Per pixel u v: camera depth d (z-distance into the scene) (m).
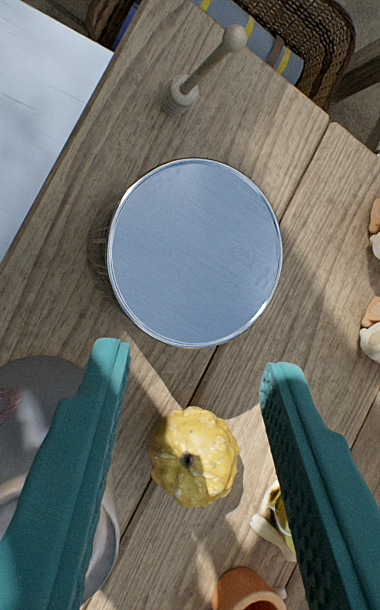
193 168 0.233
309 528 0.094
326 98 1.002
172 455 0.286
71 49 0.450
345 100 1.291
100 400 0.112
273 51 1.032
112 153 0.308
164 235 0.232
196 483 0.282
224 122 0.333
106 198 0.310
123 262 0.226
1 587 0.068
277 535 0.372
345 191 0.377
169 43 0.312
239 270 0.249
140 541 0.348
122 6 1.044
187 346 0.242
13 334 0.299
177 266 0.236
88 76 0.458
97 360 0.129
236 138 0.338
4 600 0.066
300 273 0.371
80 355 0.316
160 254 0.232
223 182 0.240
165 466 0.290
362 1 1.275
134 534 0.346
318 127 0.361
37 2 0.990
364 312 0.398
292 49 1.143
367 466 0.420
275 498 0.358
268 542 0.390
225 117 0.333
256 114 0.341
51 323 0.306
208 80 0.325
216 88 0.328
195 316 0.243
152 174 0.226
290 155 0.355
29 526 0.078
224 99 0.331
